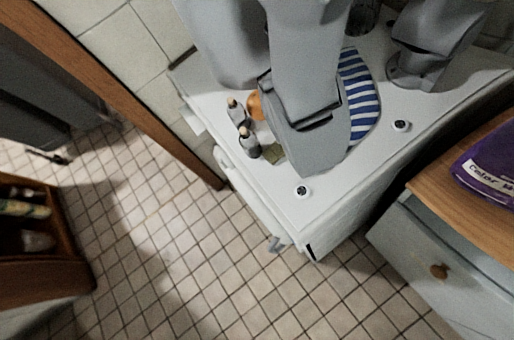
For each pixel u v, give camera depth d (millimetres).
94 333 1425
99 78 710
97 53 694
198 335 1298
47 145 1757
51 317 1515
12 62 1342
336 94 288
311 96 265
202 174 1324
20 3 561
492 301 645
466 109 563
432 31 476
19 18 572
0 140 2126
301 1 170
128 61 753
